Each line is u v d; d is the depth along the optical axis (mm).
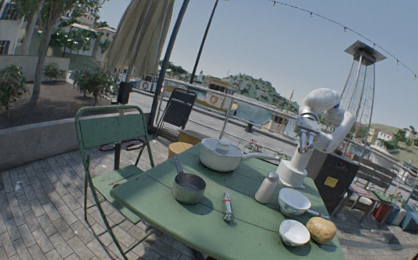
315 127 505
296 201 493
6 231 282
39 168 989
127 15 849
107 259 629
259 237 344
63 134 1334
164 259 786
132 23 899
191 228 334
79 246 610
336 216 1540
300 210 402
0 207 368
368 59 1165
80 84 2052
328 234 299
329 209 1472
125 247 771
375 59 1110
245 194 531
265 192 486
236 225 376
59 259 440
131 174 887
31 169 910
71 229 688
